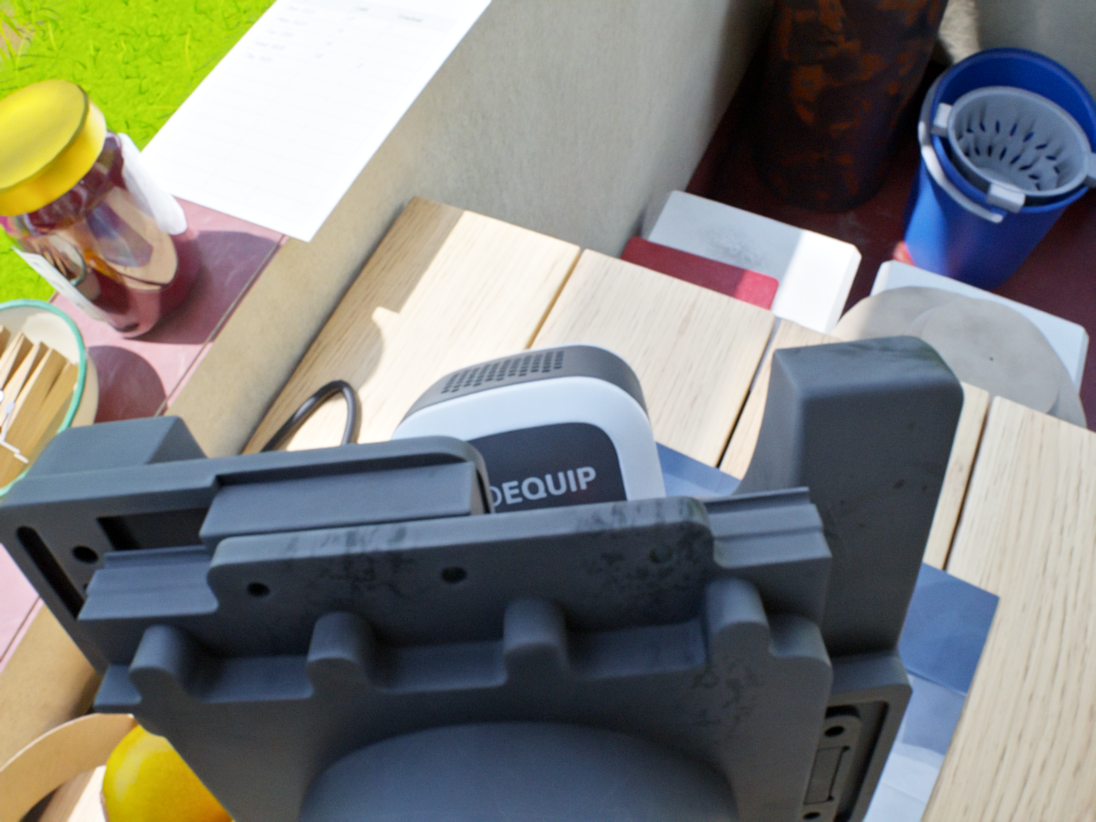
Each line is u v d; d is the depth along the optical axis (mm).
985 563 369
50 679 365
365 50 474
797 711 82
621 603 79
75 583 93
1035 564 366
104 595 82
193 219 431
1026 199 1072
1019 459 389
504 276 473
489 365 200
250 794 92
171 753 259
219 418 424
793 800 95
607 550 74
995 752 332
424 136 508
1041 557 367
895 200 1410
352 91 458
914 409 88
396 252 490
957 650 352
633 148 933
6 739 348
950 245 1219
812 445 90
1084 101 1152
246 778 90
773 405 97
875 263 1356
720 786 89
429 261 484
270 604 78
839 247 976
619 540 73
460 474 83
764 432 103
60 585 96
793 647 77
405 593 77
